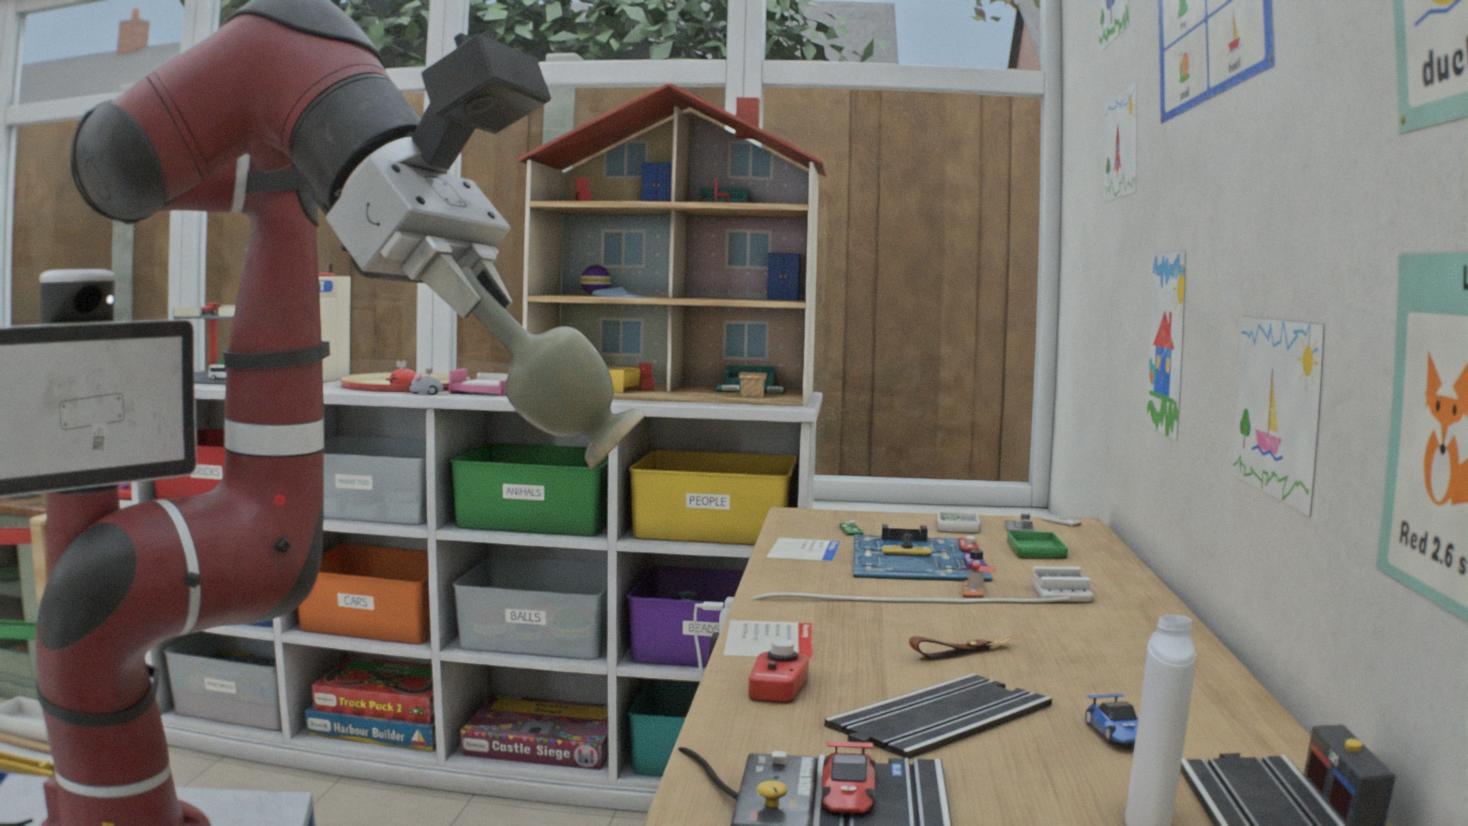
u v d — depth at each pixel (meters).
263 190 1.070
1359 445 1.071
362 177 0.655
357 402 2.479
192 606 1.030
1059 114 2.898
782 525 2.143
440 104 0.657
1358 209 1.076
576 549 2.865
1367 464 1.049
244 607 1.087
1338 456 1.126
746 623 1.515
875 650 1.411
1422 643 0.894
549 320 2.686
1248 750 1.058
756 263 2.727
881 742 1.097
